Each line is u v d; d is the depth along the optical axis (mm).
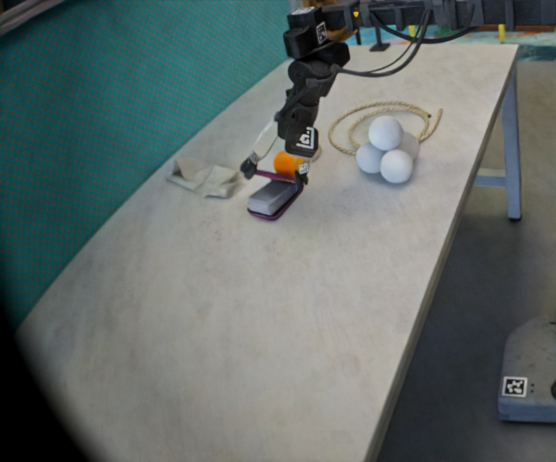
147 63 973
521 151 2381
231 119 1251
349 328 638
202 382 521
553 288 1605
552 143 2429
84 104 768
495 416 1177
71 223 718
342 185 954
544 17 706
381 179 968
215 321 628
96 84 803
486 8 713
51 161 669
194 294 674
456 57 1531
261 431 469
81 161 761
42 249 619
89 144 788
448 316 1517
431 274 736
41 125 639
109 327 574
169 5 1029
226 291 688
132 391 475
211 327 616
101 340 544
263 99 1355
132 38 910
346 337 623
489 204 2035
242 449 438
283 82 1458
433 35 3993
